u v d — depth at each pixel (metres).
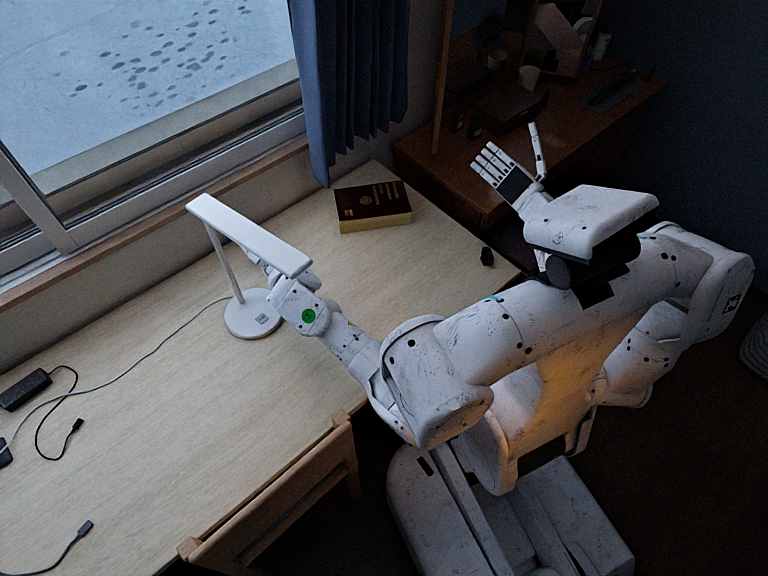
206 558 0.888
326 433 1.092
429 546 1.257
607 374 0.851
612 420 1.835
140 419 1.105
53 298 1.147
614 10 1.936
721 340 2.031
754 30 1.633
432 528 1.281
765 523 1.628
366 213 1.404
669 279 0.647
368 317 1.260
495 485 0.928
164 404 1.125
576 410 0.858
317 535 1.613
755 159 1.845
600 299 0.678
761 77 1.690
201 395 1.138
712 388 1.907
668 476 1.717
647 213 0.559
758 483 1.702
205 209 0.944
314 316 0.937
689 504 1.663
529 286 0.626
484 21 1.482
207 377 1.164
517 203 1.108
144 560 0.942
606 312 0.622
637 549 1.585
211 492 1.014
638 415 1.845
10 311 1.094
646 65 1.959
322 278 1.333
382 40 1.230
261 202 1.413
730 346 2.014
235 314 1.248
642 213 0.543
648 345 0.779
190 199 1.231
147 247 1.239
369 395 0.910
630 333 0.811
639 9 1.865
